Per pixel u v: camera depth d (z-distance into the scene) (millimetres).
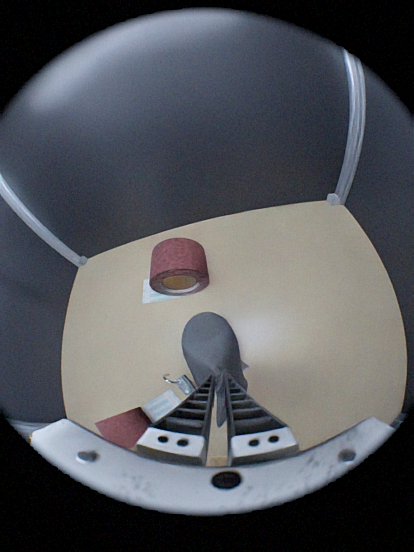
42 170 199
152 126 229
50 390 190
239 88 157
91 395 248
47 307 370
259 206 465
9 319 154
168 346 314
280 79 113
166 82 136
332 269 297
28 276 298
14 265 228
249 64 93
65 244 504
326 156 273
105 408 223
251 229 435
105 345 347
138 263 486
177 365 284
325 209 401
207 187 398
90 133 191
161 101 178
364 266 261
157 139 261
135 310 390
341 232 338
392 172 101
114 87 111
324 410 127
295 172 344
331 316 244
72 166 246
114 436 97
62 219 387
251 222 450
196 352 176
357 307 223
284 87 131
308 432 105
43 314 338
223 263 399
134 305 400
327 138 221
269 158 316
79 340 376
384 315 169
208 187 398
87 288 504
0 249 153
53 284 432
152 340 331
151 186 374
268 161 324
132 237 542
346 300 245
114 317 394
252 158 320
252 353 263
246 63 92
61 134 149
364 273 252
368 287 230
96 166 277
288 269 338
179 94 169
